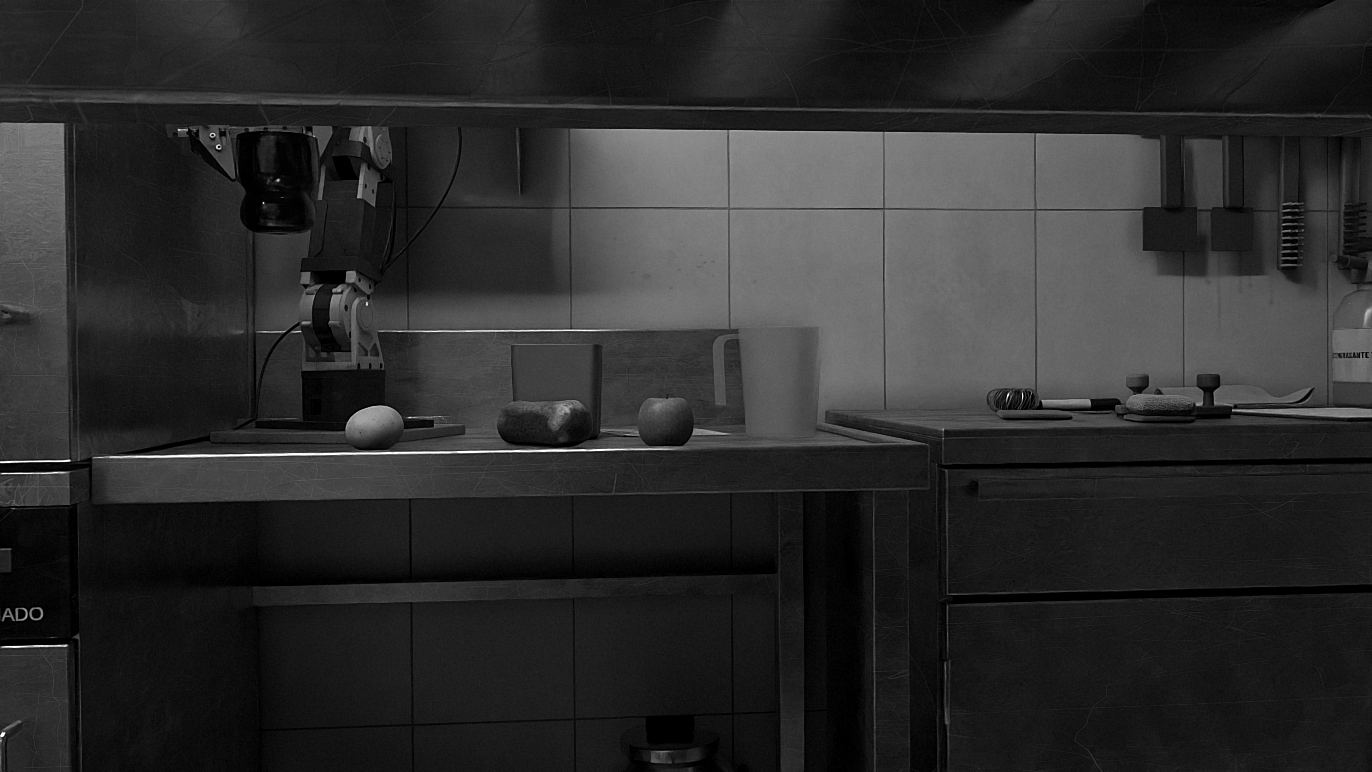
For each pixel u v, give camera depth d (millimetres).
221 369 1736
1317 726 1452
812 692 2032
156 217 1461
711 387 1984
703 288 2007
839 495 1921
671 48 203
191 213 1601
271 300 1942
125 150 1359
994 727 1414
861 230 2031
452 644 1976
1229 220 2055
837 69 205
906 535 1353
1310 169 2104
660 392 1977
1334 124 221
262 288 1940
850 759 1864
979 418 1664
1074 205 2065
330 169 1678
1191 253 2086
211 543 1671
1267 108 213
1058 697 1421
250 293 1895
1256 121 218
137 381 1390
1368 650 1457
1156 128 223
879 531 1350
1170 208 2041
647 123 215
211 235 1692
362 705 1963
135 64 195
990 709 1414
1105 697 1427
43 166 1196
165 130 1498
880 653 1351
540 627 1989
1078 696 1424
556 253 1984
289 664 1951
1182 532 1433
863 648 1777
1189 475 1408
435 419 1833
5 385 1195
